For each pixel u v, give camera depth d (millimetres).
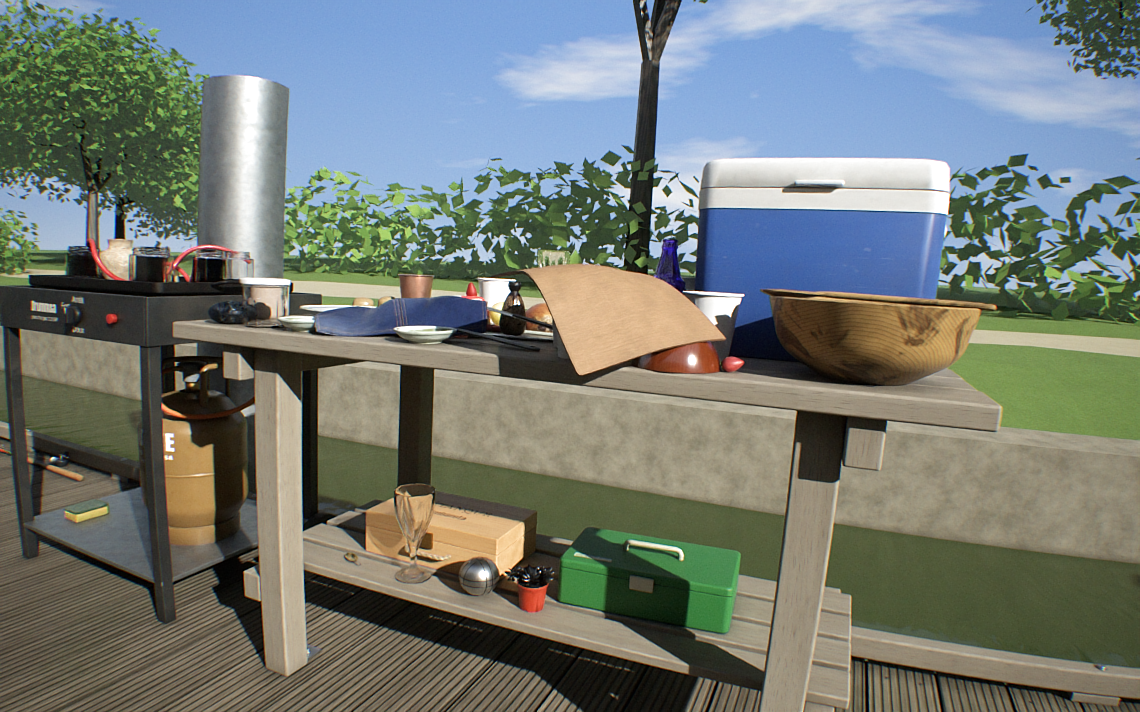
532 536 1356
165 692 1130
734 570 1130
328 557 1287
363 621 1461
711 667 975
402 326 1119
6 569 1507
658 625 1097
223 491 1565
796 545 842
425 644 1385
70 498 2032
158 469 1331
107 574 1556
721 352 966
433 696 1206
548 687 1257
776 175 1001
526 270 871
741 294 959
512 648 1391
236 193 2041
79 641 1252
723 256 1044
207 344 2099
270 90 2056
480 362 938
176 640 1307
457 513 1330
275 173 2119
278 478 1174
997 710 1184
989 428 704
